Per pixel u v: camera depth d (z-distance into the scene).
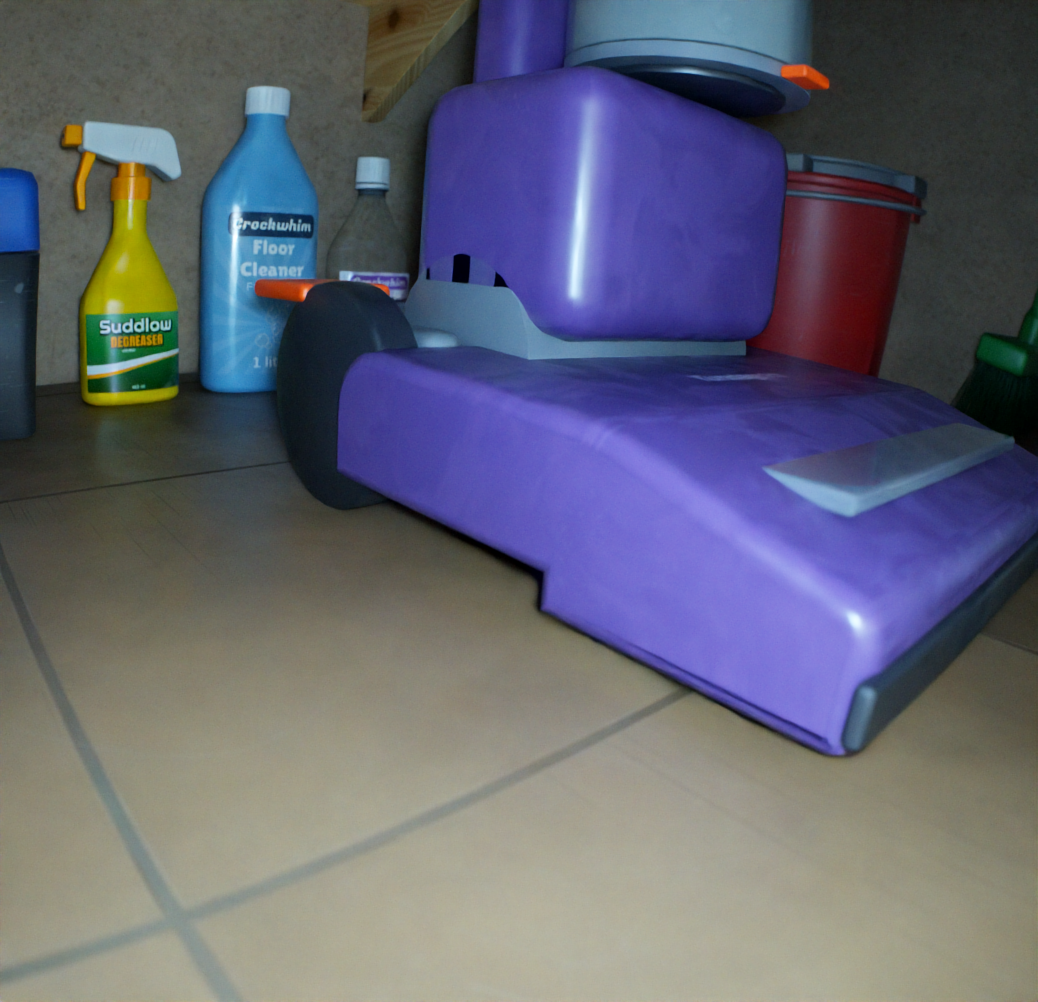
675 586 0.224
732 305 0.394
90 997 0.112
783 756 0.207
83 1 0.570
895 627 0.188
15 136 0.575
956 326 0.988
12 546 0.303
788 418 0.297
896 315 1.055
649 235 0.337
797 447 0.269
